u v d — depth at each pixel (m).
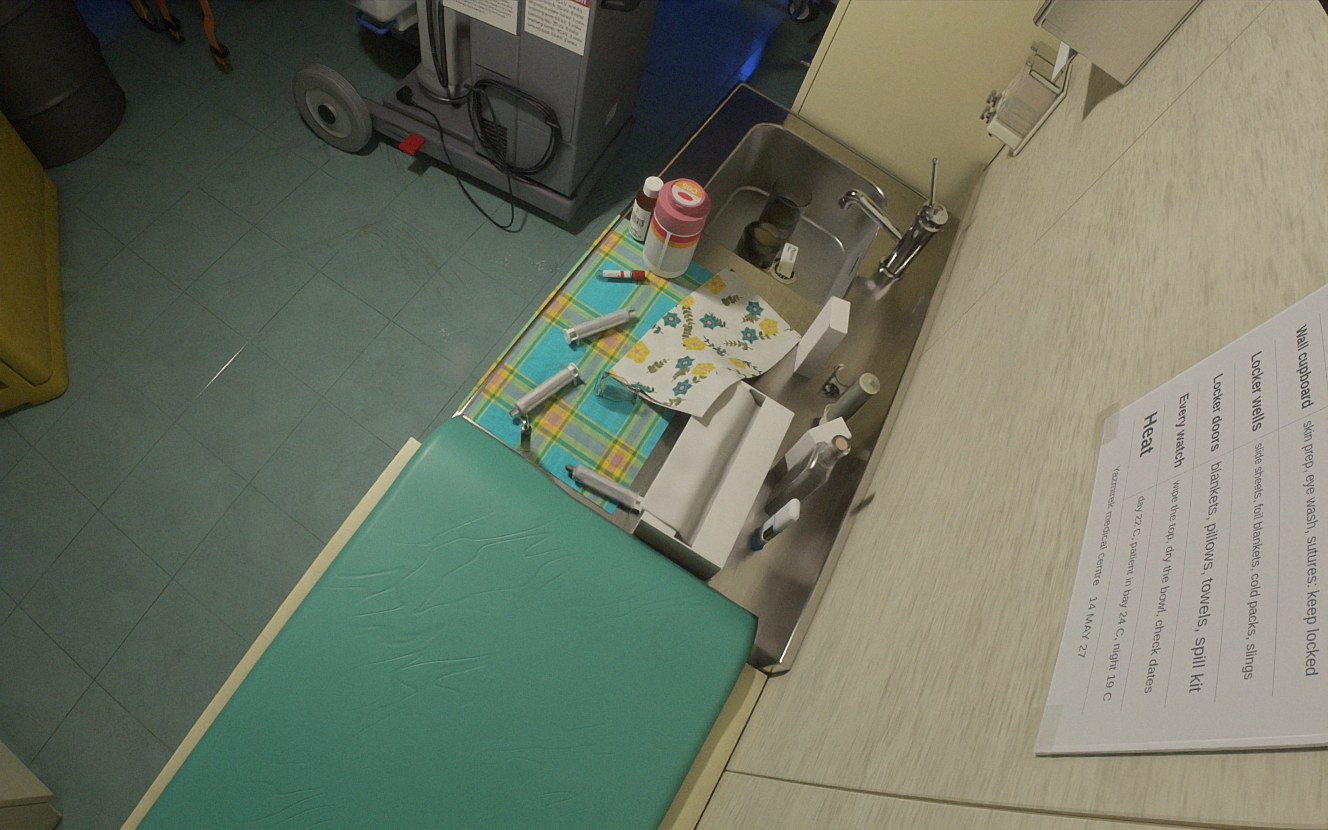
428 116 1.904
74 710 1.262
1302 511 0.210
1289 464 0.226
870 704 0.484
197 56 2.069
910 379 0.897
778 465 0.933
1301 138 0.311
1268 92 0.363
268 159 1.948
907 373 0.900
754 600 0.868
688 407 0.890
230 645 1.402
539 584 0.732
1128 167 0.535
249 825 0.574
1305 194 0.290
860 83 1.166
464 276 1.918
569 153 1.730
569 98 1.573
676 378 0.940
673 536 0.814
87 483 1.457
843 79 1.178
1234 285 0.318
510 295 1.923
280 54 2.142
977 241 0.947
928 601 0.492
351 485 1.612
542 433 0.898
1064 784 0.259
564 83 1.540
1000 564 0.420
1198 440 0.287
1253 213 0.328
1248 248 0.319
